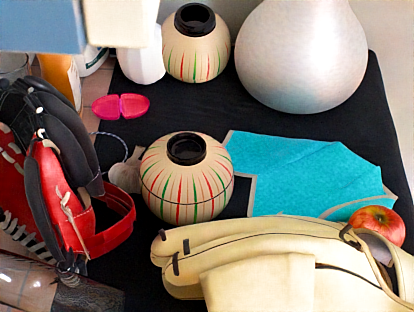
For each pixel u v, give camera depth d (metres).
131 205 0.730
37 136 0.613
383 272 0.640
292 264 0.540
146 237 0.774
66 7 0.170
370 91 0.984
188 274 0.569
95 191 0.670
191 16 0.935
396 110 1.181
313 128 0.925
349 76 0.862
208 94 0.979
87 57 0.979
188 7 0.930
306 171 0.856
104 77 1.007
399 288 0.594
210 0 1.030
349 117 0.944
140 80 0.963
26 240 0.734
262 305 0.552
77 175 0.639
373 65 1.038
